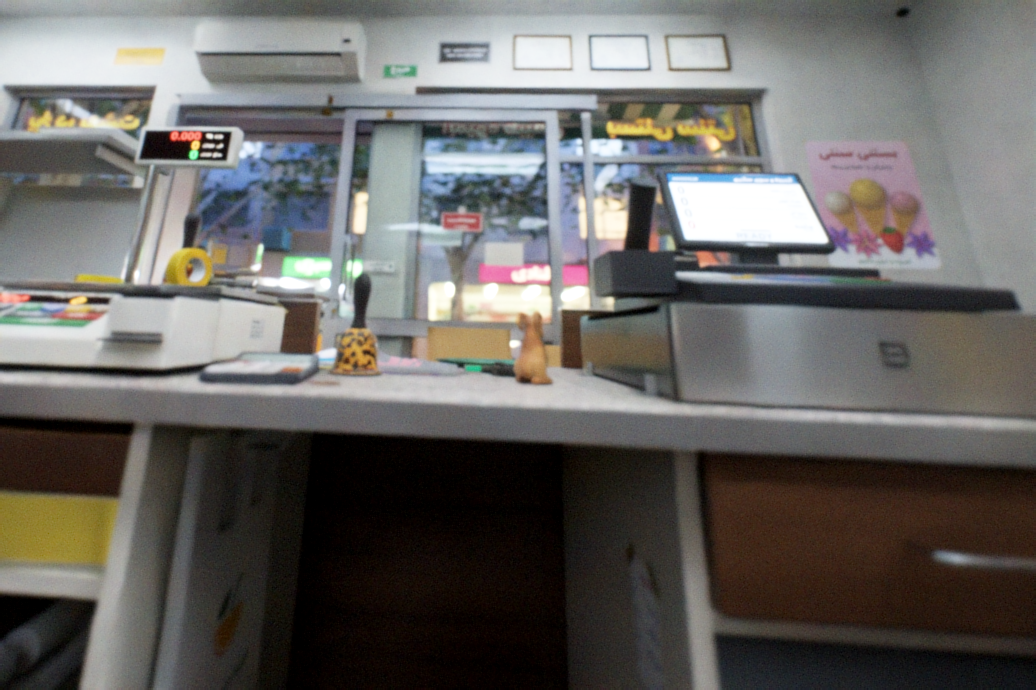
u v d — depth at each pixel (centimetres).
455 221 252.2
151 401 47.8
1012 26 225.8
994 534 41.5
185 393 47.8
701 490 48.0
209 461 56.2
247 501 66.0
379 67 290.0
